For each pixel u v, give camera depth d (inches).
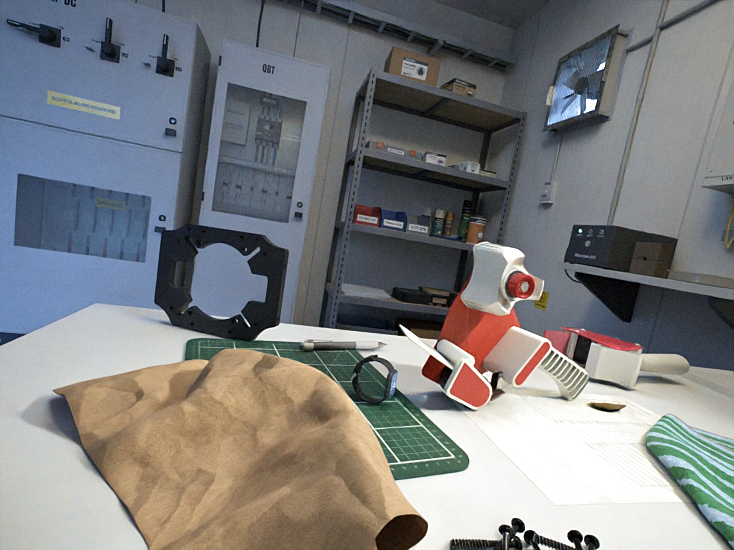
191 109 80.73
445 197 110.31
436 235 95.68
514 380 16.83
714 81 53.86
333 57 97.40
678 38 59.94
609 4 74.67
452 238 95.71
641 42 65.39
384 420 14.00
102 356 15.34
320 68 86.02
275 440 9.92
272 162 92.12
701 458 14.10
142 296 81.09
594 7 78.46
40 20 70.07
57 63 71.54
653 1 65.30
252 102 90.23
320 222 103.16
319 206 102.44
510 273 15.97
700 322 51.05
